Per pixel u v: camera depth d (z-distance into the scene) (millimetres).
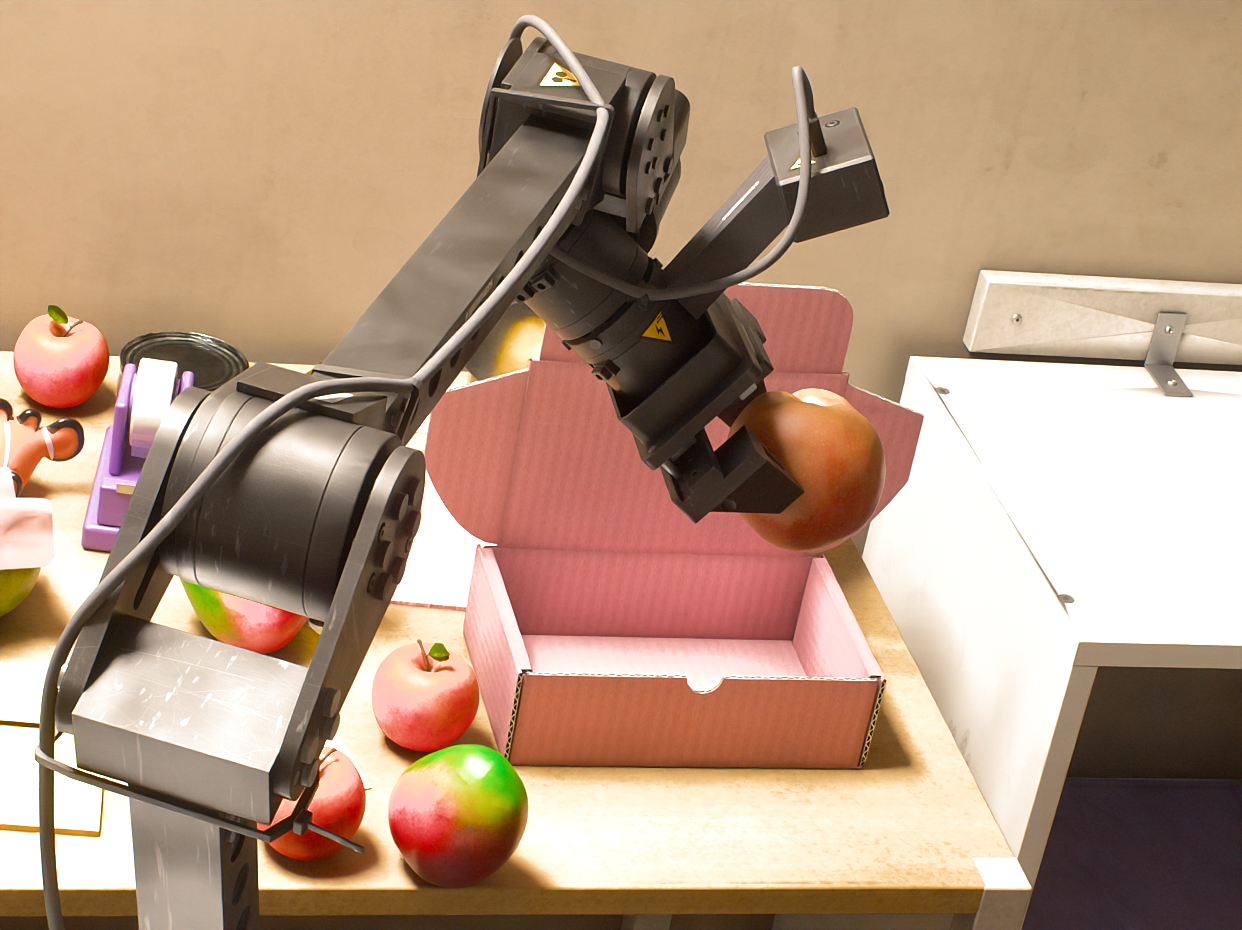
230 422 1062
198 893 1086
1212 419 2297
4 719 1774
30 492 1994
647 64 2156
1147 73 2245
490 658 1860
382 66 2115
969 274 2301
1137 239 2317
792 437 1511
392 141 2145
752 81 2181
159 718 1030
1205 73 2256
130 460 2013
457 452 1864
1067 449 2218
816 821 1831
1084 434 2243
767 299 1856
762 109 2194
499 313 1270
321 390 1078
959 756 1915
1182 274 2341
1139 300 2323
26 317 2154
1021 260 2304
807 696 1846
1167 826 2507
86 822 1707
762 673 1951
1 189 2101
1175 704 2557
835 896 1782
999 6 2192
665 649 1956
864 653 1872
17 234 2121
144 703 1034
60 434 1975
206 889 1083
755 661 1962
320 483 1050
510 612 1845
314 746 1033
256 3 2072
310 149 2135
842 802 1852
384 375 1136
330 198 2157
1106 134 2264
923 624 2258
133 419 1972
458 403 1847
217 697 1038
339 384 1088
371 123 2135
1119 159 2278
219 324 2189
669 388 1479
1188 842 2493
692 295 1467
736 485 1470
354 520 1053
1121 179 2287
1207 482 2211
